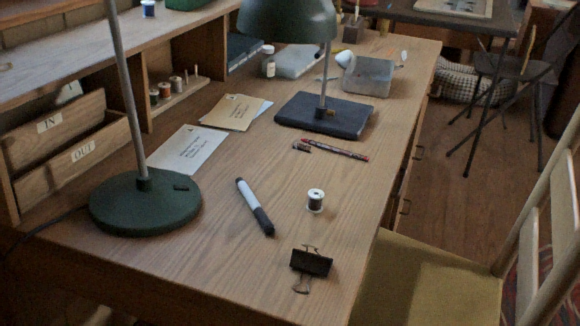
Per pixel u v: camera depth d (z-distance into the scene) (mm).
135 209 667
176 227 669
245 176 803
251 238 668
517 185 2345
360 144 934
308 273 618
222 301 573
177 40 1141
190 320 661
